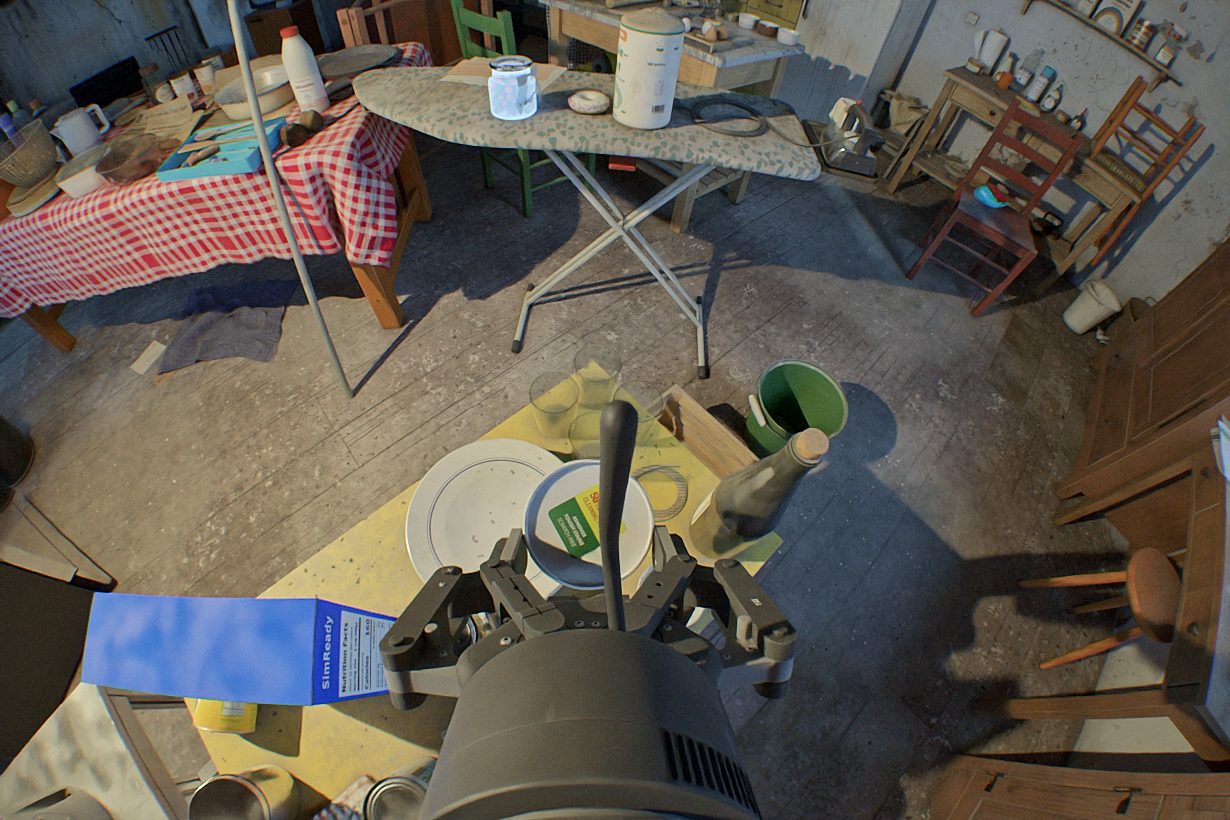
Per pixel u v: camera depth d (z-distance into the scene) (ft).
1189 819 1.046
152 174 3.075
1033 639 3.843
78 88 7.408
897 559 4.301
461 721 0.285
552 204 6.885
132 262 3.486
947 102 7.458
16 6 4.733
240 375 4.881
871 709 3.519
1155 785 1.411
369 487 4.332
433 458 4.557
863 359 5.682
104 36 7.093
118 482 3.996
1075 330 6.553
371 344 5.249
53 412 4.313
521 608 0.477
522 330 5.436
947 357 5.865
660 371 5.330
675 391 4.327
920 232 7.494
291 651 0.810
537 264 6.131
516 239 6.394
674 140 2.900
